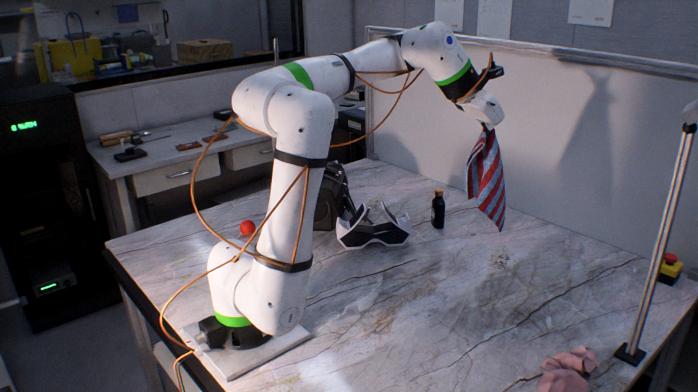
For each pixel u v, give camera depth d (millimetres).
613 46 2217
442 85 1269
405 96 2238
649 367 1925
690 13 1924
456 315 1375
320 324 1355
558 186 1787
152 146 2596
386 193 2128
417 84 2164
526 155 1853
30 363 2254
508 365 1192
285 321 1055
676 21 1976
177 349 1273
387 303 1434
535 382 1137
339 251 1704
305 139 964
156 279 1565
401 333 1314
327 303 1440
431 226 1851
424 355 1235
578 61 1598
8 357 2286
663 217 1038
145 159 2415
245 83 1088
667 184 1490
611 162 1610
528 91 1771
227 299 1140
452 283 1516
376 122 2434
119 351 2343
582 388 1095
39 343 2386
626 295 1426
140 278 1571
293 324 1073
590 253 1646
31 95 2219
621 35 2174
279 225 1011
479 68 1900
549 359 1151
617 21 2170
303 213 983
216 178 3282
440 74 1243
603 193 1662
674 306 1367
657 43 2062
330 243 1754
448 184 2194
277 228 1013
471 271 1572
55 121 2198
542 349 1237
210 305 1439
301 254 1032
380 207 2006
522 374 1163
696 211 1443
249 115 1067
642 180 1547
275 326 1052
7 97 2210
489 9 2672
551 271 1557
